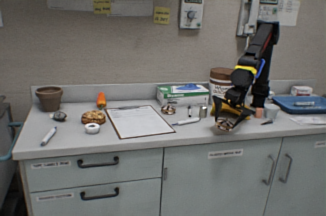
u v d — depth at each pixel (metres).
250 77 0.997
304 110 1.364
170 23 1.348
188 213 1.254
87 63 1.320
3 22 1.162
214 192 1.245
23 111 1.329
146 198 1.154
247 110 1.034
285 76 1.655
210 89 1.407
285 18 1.501
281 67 1.621
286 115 1.351
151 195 1.155
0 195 1.086
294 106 1.469
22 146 0.945
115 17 1.271
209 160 1.163
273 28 1.131
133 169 1.079
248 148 1.194
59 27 1.226
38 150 0.933
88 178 1.042
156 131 1.099
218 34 1.437
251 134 1.152
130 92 1.414
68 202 1.060
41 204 1.032
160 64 1.418
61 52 1.269
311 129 1.232
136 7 1.277
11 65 1.236
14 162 1.314
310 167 1.349
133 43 1.339
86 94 1.358
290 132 1.206
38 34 1.215
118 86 1.385
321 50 1.649
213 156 1.159
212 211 1.290
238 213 1.344
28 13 1.173
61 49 1.264
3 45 1.196
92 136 1.040
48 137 0.986
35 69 1.269
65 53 1.276
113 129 1.105
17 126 1.350
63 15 1.211
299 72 1.670
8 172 1.209
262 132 1.164
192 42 1.416
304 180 1.376
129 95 1.419
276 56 1.582
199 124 1.195
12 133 1.300
